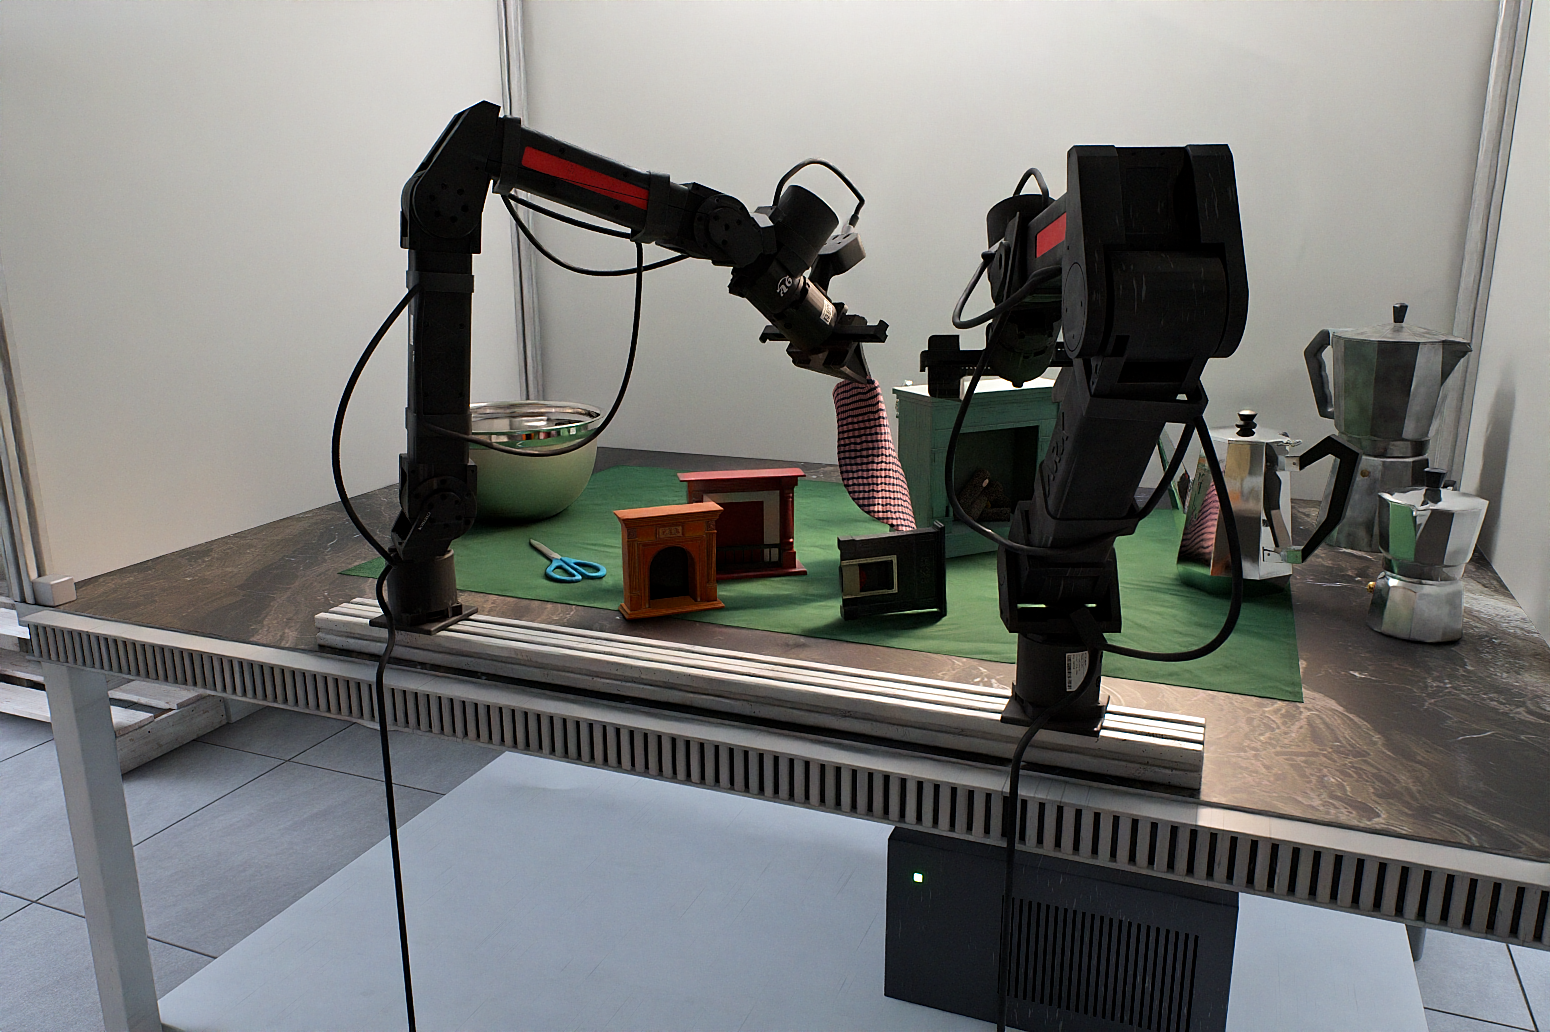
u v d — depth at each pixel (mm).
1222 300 603
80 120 1245
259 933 1564
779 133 1800
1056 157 1655
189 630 1132
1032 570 802
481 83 1879
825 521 1529
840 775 861
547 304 2029
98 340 1288
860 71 1731
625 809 1890
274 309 1518
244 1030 1375
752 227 1076
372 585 1270
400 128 1711
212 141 1405
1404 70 1473
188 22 1359
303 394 1579
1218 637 694
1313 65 1509
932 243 1750
